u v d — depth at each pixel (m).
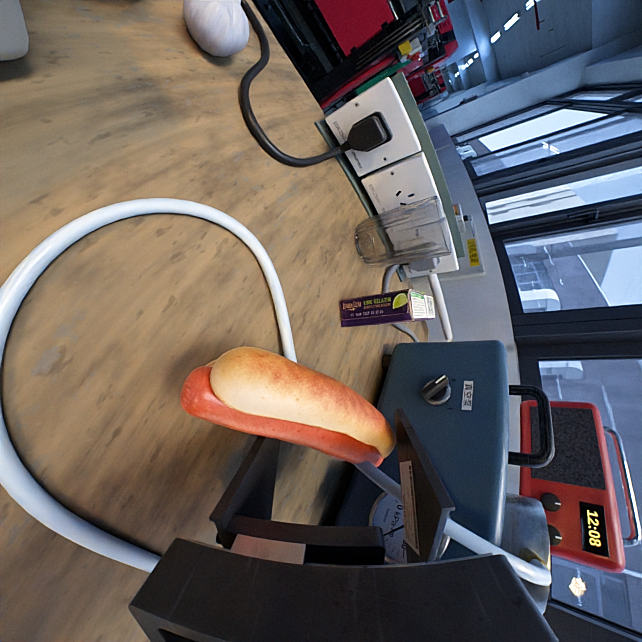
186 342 0.107
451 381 0.195
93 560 0.053
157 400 0.091
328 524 0.165
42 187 0.056
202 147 0.115
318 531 0.052
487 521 0.103
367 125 0.180
